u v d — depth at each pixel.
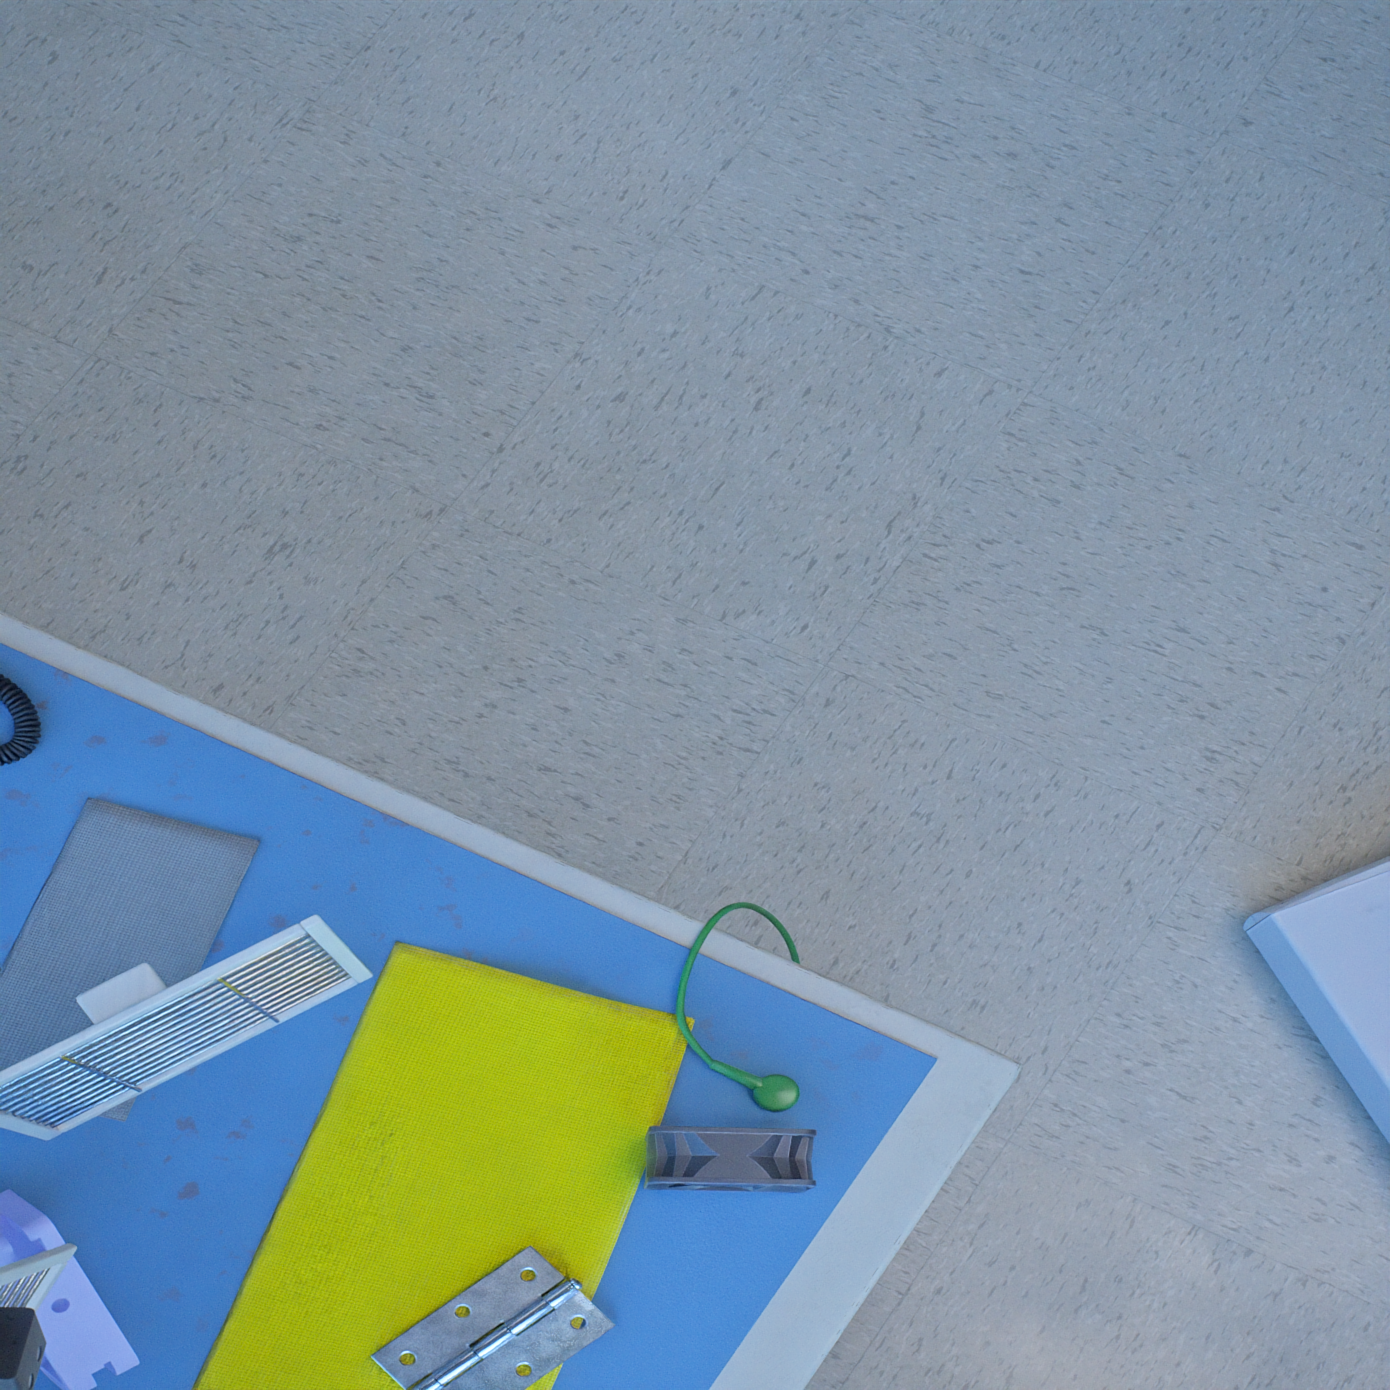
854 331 1.954
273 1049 1.014
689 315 1.958
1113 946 1.796
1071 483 1.912
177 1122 1.004
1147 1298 1.716
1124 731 1.848
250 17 2.046
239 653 1.869
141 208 1.990
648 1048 1.012
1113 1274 1.722
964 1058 1.014
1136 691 1.858
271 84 2.026
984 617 1.877
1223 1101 1.760
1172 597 1.882
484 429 1.927
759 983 1.022
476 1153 0.998
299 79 2.027
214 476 1.915
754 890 1.809
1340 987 1.692
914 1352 1.705
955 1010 1.781
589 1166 0.996
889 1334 1.709
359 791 1.051
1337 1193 1.739
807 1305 0.983
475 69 2.030
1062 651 1.868
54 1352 0.926
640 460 1.919
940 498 1.908
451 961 1.023
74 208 1.990
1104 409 1.932
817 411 1.932
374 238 1.981
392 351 1.949
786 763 1.840
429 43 2.038
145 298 1.964
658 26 2.043
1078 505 1.906
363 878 1.037
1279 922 1.707
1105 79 2.027
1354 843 1.820
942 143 2.008
